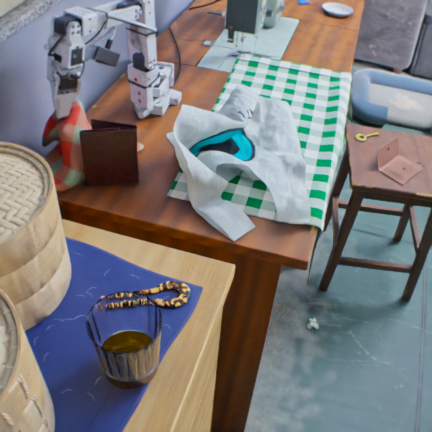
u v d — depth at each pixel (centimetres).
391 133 161.5
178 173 91.7
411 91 270.3
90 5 101.6
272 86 116.7
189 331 63.5
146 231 87.4
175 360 60.4
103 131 81.0
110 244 73.1
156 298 66.7
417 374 150.5
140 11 85.5
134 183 89.2
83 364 58.9
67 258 66.2
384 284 176.3
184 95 111.5
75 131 84.8
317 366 151.4
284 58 128.0
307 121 106.9
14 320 48.0
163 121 103.7
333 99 113.6
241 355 104.1
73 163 85.2
